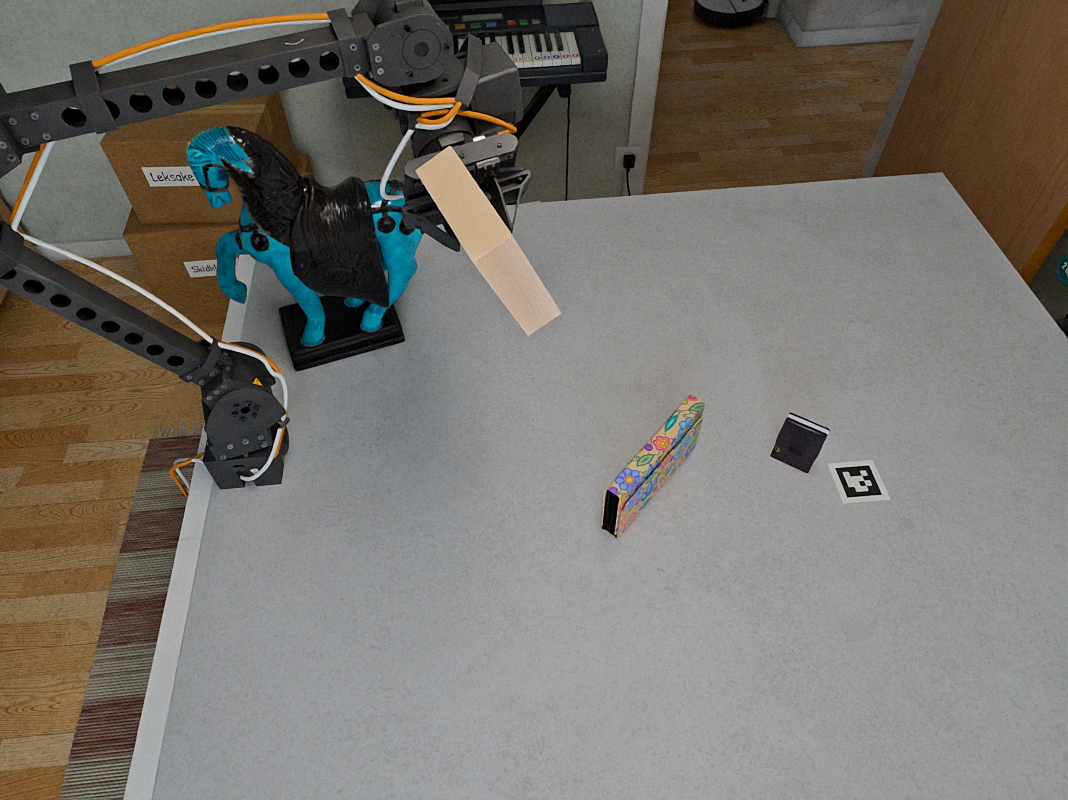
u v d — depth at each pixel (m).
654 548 0.943
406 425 1.073
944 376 1.104
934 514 0.963
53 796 1.544
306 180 0.973
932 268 1.250
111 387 2.233
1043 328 1.159
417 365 1.144
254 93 0.656
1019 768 0.776
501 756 0.796
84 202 2.442
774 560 0.928
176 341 0.837
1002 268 1.245
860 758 0.786
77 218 2.487
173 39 0.635
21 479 2.036
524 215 1.364
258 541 0.963
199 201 2.073
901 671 0.840
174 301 2.318
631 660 0.856
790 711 0.817
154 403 2.191
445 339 1.176
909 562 0.922
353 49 0.656
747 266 1.264
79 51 2.069
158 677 0.860
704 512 0.973
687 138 2.969
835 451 1.027
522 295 0.652
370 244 1.030
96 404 2.194
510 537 0.957
